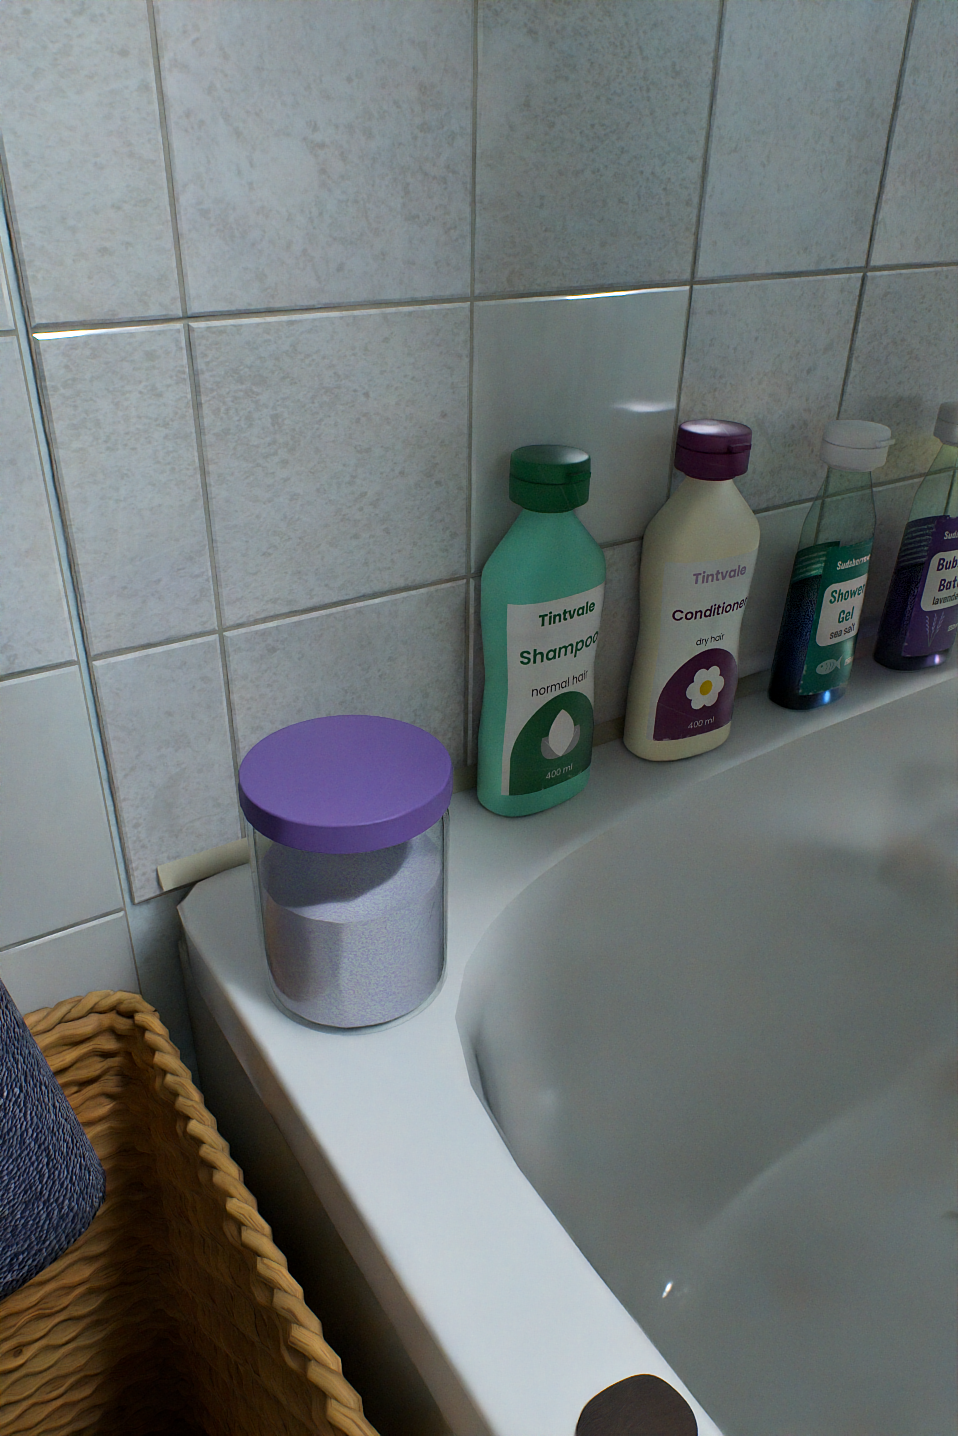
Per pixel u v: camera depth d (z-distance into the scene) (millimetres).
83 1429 672
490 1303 378
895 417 759
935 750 856
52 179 415
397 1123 445
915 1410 733
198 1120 486
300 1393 407
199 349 473
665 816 679
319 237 481
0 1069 344
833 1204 871
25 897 542
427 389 544
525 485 555
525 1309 376
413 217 501
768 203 614
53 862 542
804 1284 811
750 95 576
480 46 485
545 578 570
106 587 496
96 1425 682
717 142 577
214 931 549
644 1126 782
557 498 554
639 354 609
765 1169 884
